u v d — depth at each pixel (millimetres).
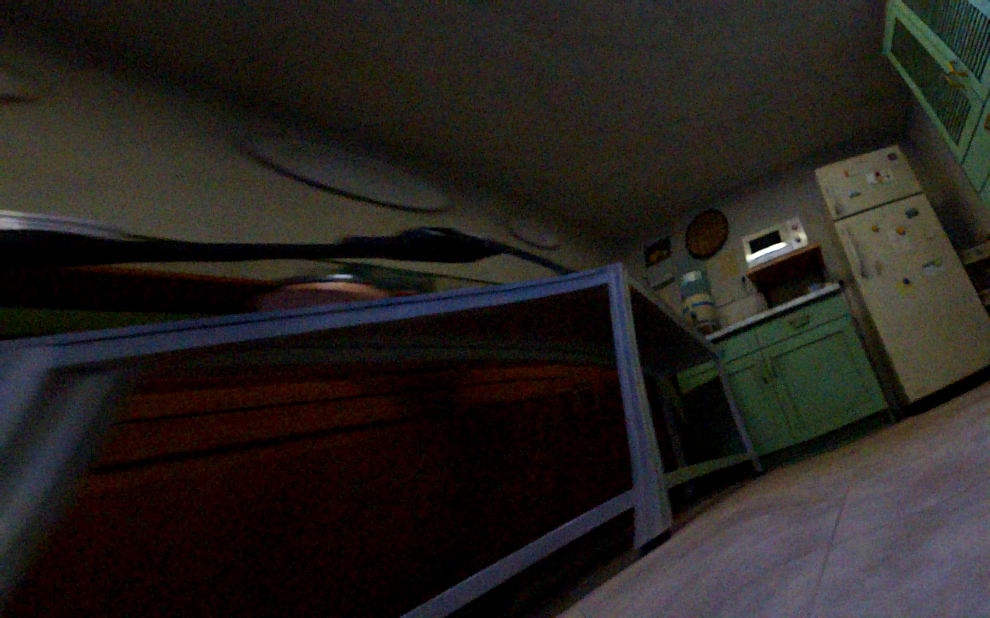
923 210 2218
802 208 2831
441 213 1557
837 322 2083
